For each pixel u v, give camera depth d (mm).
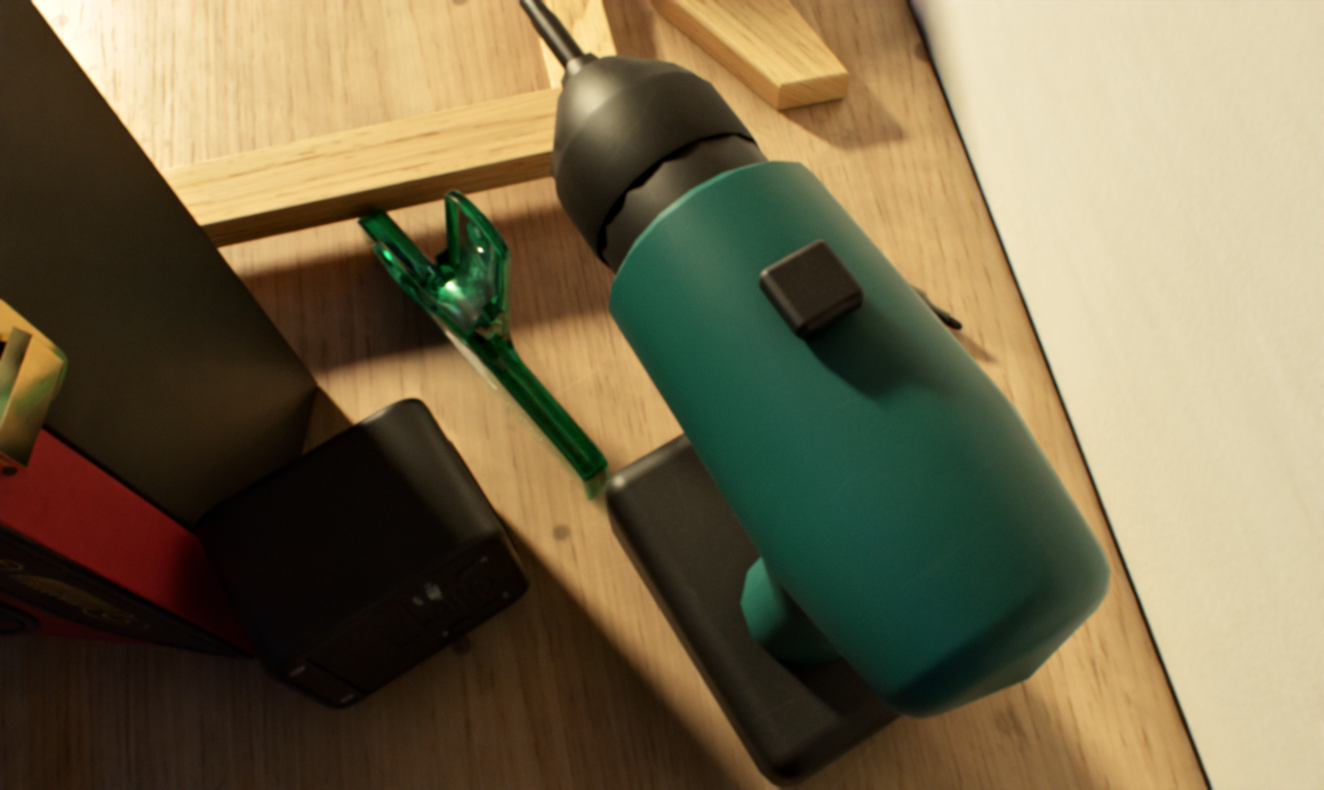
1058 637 205
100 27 535
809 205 234
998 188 469
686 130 246
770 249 226
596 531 425
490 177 460
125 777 394
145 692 406
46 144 265
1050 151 414
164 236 323
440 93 513
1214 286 324
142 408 317
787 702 350
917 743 390
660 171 243
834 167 489
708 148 245
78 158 278
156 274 320
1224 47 298
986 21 448
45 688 407
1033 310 457
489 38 525
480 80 515
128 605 331
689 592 366
